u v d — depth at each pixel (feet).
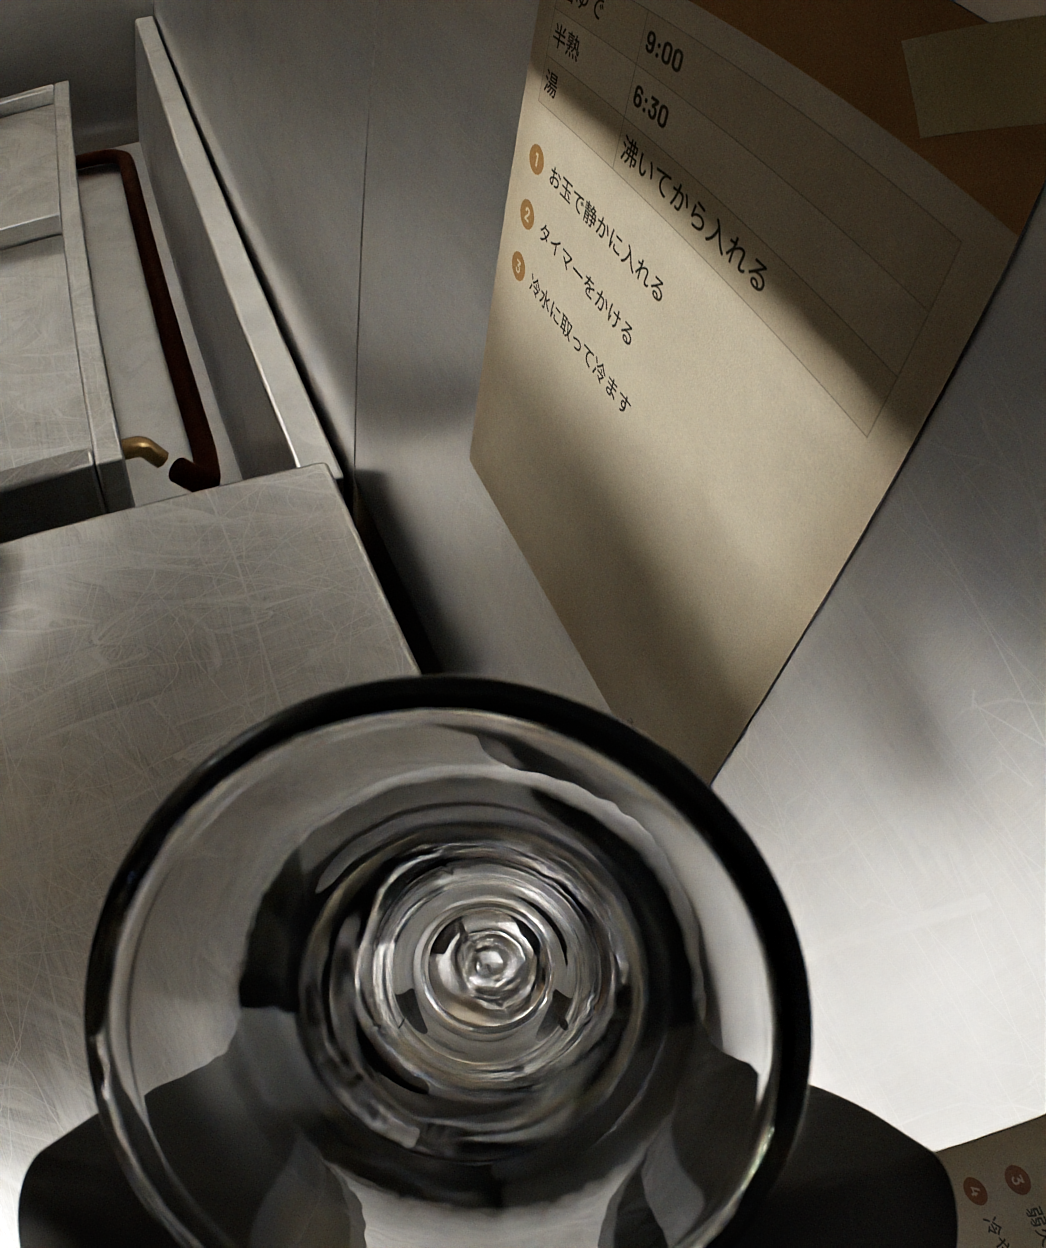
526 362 0.760
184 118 2.091
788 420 0.488
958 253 0.350
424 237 0.898
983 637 0.404
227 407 2.036
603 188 0.582
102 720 1.049
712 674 0.628
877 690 0.483
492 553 0.956
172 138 2.036
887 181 0.371
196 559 1.204
